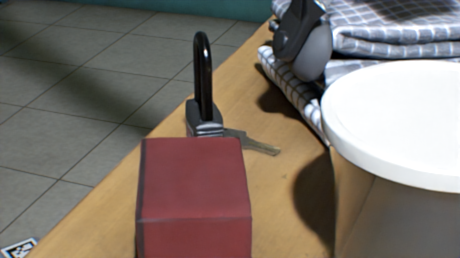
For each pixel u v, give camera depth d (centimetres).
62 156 189.0
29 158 188.3
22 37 263.7
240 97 58.1
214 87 59.8
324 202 45.3
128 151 190.9
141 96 218.9
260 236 42.4
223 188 36.9
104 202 45.6
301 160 49.7
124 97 218.5
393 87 38.8
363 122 35.4
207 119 44.4
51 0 298.9
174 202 35.9
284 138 52.3
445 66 40.9
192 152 40.0
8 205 169.4
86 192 174.3
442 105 36.9
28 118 207.8
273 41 49.0
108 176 48.3
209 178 37.8
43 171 182.7
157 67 237.1
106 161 186.7
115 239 42.3
